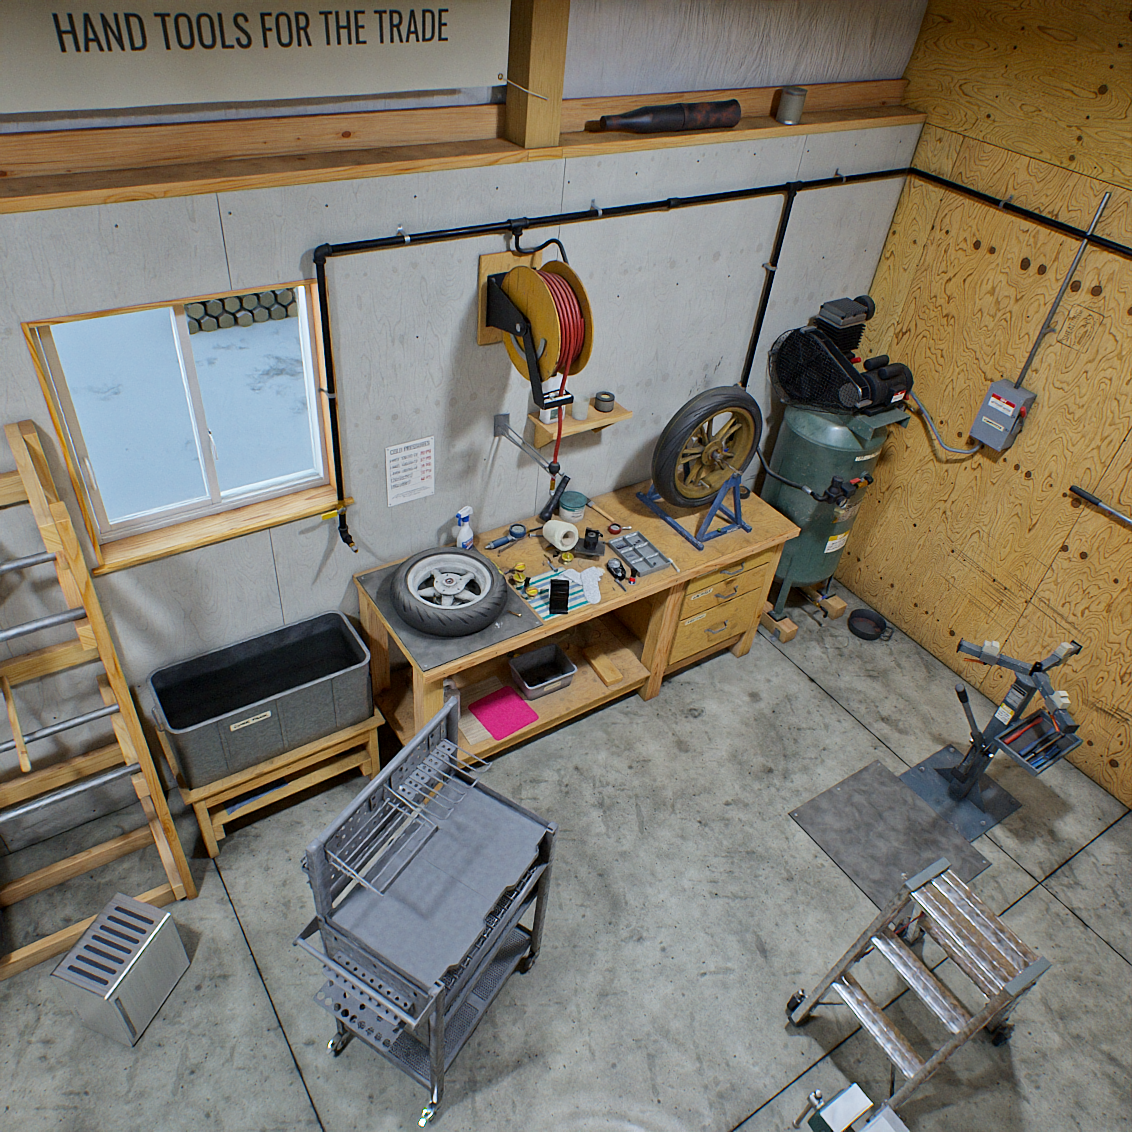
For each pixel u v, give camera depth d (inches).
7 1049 118.29
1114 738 163.57
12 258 92.13
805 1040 128.30
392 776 101.46
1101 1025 133.83
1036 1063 128.69
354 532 140.02
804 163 147.52
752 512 168.30
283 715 132.82
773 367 175.44
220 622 135.59
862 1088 123.98
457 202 116.59
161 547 122.51
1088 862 155.94
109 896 135.66
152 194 95.78
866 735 174.05
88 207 93.27
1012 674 177.61
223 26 90.10
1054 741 148.00
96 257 96.48
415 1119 116.19
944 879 116.33
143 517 123.79
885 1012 132.45
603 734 168.46
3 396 99.48
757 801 159.72
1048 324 148.96
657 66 129.57
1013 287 153.69
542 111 116.58
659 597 159.84
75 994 113.12
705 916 141.73
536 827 112.58
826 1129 81.15
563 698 163.43
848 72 151.32
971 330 162.56
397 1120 115.92
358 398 125.84
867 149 153.95
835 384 164.09
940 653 191.06
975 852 155.10
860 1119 120.91
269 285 108.91
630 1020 128.29
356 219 110.30
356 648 141.56
